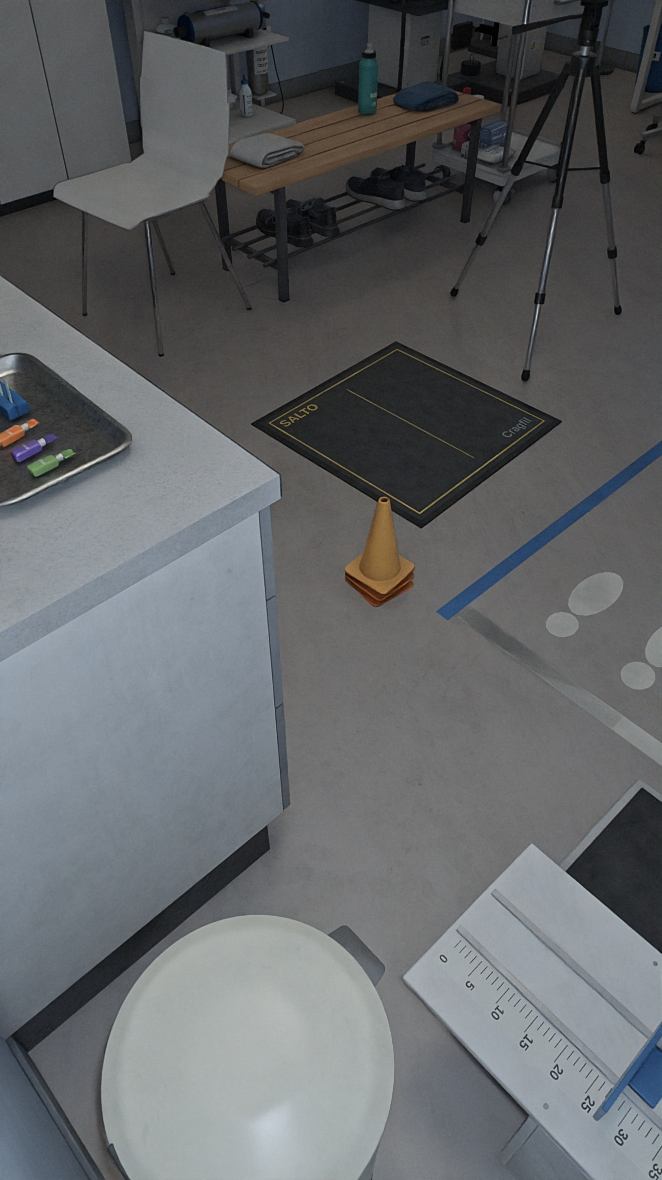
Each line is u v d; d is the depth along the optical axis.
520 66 3.364
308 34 4.702
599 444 2.548
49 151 3.615
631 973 1.182
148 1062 0.830
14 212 3.711
